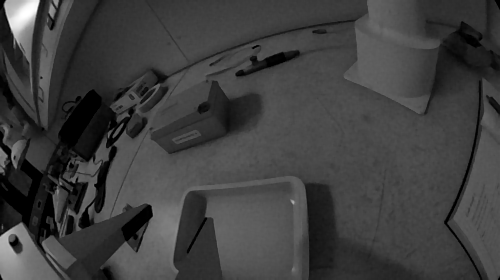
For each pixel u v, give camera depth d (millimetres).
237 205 173
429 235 76
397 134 142
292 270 115
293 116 218
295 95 239
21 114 718
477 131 75
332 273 102
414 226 89
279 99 248
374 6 117
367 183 133
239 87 313
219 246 152
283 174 176
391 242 94
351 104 190
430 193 94
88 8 263
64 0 139
